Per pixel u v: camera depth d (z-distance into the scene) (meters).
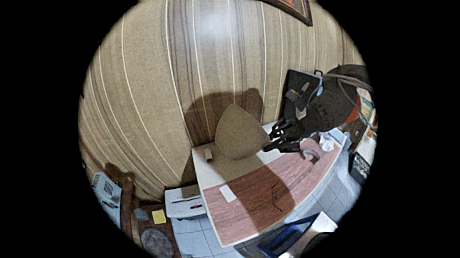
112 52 0.151
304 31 0.383
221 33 0.310
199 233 0.581
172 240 0.354
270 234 0.522
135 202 0.556
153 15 0.161
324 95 0.180
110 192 0.182
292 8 0.253
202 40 0.305
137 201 0.595
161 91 0.349
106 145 0.303
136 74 0.266
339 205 0.417
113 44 0.133
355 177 0.511
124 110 0.303
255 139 0.259
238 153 0.278
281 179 0.358
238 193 0.336
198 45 0.311
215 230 0.220
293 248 0.152
